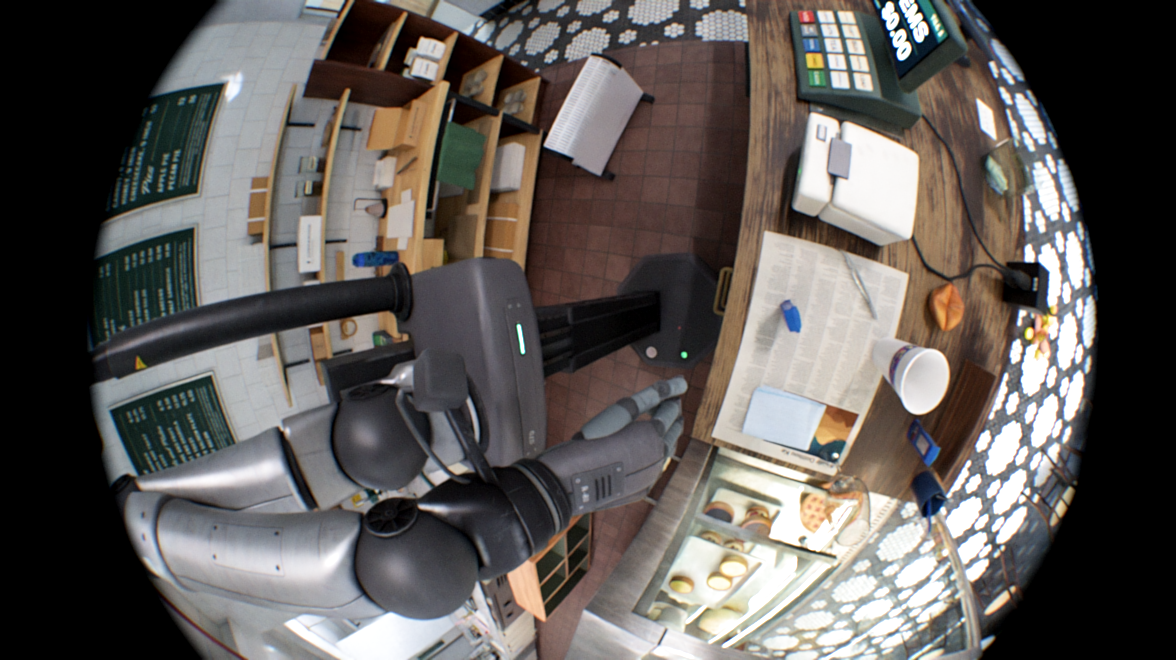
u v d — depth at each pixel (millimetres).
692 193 1303
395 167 1160
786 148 378
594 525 2126
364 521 102
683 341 1233
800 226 403
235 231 600
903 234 228
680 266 1176
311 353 1168
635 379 1680
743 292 485
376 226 1350
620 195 1506
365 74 675
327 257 1139
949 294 232
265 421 909
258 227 624
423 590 87
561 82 1518
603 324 858
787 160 384
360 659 1698
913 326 308
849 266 366
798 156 371
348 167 1059
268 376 804
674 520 406
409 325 372
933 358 218
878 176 228
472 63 1227
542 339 641
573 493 181
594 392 1853
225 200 486
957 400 234
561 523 162
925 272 277
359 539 92
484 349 280
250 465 108
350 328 1374
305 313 236
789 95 338
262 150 570
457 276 284
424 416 279
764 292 463
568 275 1789
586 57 1378
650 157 1367
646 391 238
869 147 222
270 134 568
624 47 1237
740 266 478
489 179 1346
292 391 1075
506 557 139
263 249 679
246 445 116
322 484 177
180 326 81
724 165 1183
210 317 121
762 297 467
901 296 316
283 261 908
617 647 244
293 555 64
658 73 1200
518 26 1568
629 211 1500
